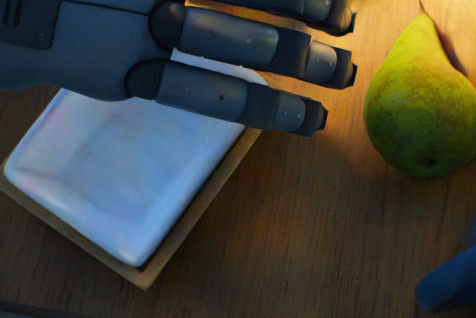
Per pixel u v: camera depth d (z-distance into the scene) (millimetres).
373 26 636
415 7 638
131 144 596
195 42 461
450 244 597
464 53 628
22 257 606
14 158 571
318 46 478
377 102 571
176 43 463
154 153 593
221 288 596
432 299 517
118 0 461
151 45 460
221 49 463
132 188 589
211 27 461
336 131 619
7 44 479
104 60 463
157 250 567
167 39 460
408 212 603
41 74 480
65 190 583
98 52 463
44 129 577
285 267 597
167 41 461
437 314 586
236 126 569
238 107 468
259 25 467
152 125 601
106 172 592
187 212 572
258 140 619
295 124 486
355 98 624
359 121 620
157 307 594
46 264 604
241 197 610
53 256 606
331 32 501
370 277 593
